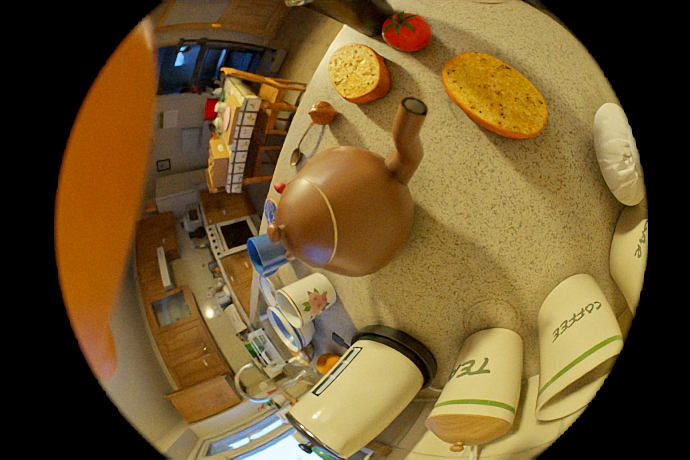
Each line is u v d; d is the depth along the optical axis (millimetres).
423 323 232
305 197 133
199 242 2348
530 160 108
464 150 151
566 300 75
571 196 82
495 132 118
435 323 219
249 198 2836
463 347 175
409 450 130
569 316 60
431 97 153
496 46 77
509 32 53
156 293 1289
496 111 101
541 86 67
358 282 296
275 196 406
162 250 1554
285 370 1146
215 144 1092
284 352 914
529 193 117
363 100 190
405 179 153
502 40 67
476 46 93
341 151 154
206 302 1899
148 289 1232
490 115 106
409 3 100
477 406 75
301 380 642
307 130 269
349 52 166
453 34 100
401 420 233
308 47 1264
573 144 65
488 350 133
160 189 1792
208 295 1952
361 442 117
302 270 406
